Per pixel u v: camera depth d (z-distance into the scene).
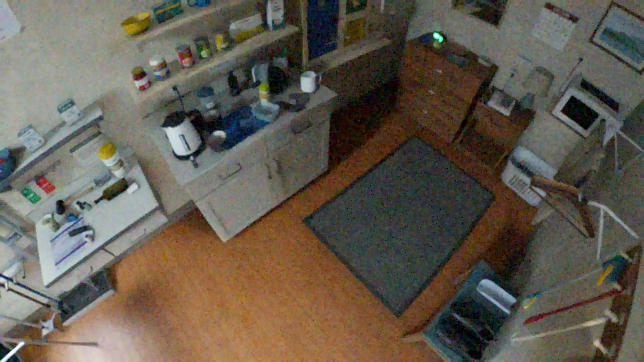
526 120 1.873
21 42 0.744
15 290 1.218
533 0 1.485
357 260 1.930
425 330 1.258
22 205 1.125
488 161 2.327
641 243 0.622
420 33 2.493
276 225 2.114
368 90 2.879
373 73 2.723
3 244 1.125
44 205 1.223
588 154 0.982
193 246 2.016
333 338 1.624
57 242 1.147
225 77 1.616
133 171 1.413
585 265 0.913
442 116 2.405
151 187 1.477
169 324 1.665
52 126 1.054
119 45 0.945
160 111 1.455
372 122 2.758
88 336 1.564
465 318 1.202
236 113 1.532
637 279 0.547
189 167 1.312
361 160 2.467
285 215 2.163
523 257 1.772
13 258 1.211
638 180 0.847
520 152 2.244
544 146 2.070
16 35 0.713
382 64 2.720
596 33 1.242
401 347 1.565
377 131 2.680
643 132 0.996
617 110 1.253
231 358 1.551
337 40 1.794
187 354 1.553
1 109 0.820
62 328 1.573
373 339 1.608
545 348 0.773
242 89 1.671
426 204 2.179
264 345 1.604
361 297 1.777
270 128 1.450
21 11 0.676
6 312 1.331
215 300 1.777
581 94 1.338
